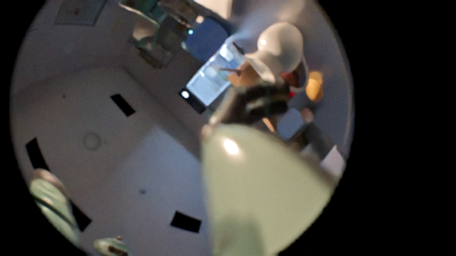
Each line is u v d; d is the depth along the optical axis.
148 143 1.765
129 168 1.228
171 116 2.811
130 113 1.914
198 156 2.372
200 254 0.474
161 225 0.813
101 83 1.852
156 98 2.917
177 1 0.336
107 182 0.882
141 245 0.420
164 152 1.854
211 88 2.095
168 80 2.630
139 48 2.209
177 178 1.601
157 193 1.196
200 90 2.397
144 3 0.380
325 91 0.085
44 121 0.562
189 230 0.877
